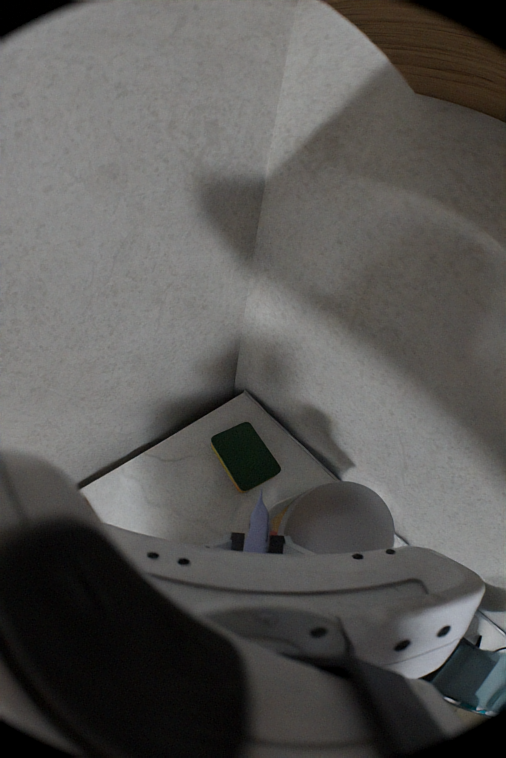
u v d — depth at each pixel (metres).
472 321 0.115
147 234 0.155
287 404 0.359
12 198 0.069
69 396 0.213
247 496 0.308
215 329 0.306
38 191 0.078
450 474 0.177
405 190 0.101
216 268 0.229
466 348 0.127
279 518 0.261
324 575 0.078
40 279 0.121
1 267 0.093
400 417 0.206
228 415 0.387
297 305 0.241
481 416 0.133
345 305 0.196
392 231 0.127
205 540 0.262
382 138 0.083
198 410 0.449
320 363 0.260
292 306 0.248
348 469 0.317
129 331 0.215
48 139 0.055
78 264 0.135
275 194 0.177
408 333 0.162
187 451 0.341
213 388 0.424
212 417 0.382
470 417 0.142
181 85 0.065
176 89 0.067
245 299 0.300
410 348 0.166
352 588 0.066
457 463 0.166
